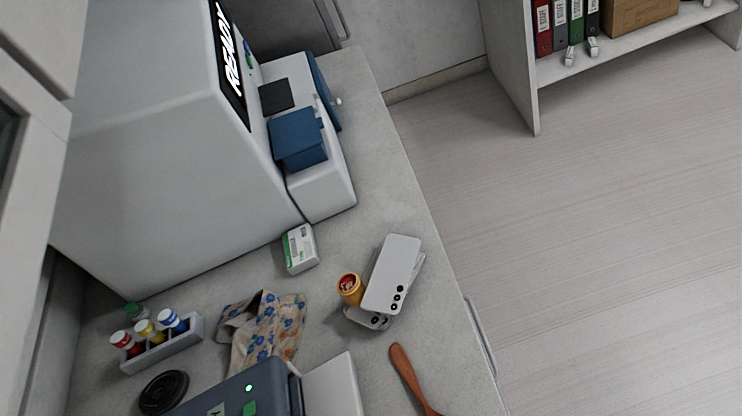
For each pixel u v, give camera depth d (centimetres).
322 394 89.8
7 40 54.2
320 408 88.4
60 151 53.7
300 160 107.0
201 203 98.9
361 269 107.6
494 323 186.4
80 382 98.4
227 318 101.1
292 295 104.6
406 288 100.7
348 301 98.6
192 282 108.9
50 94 56.0
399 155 127.6
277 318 100.2
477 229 212.0
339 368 92.2
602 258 200.5
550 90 265.6
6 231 43.9
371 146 130.2
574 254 202.2
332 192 112.1
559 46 244.8
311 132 108.0
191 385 96.0
